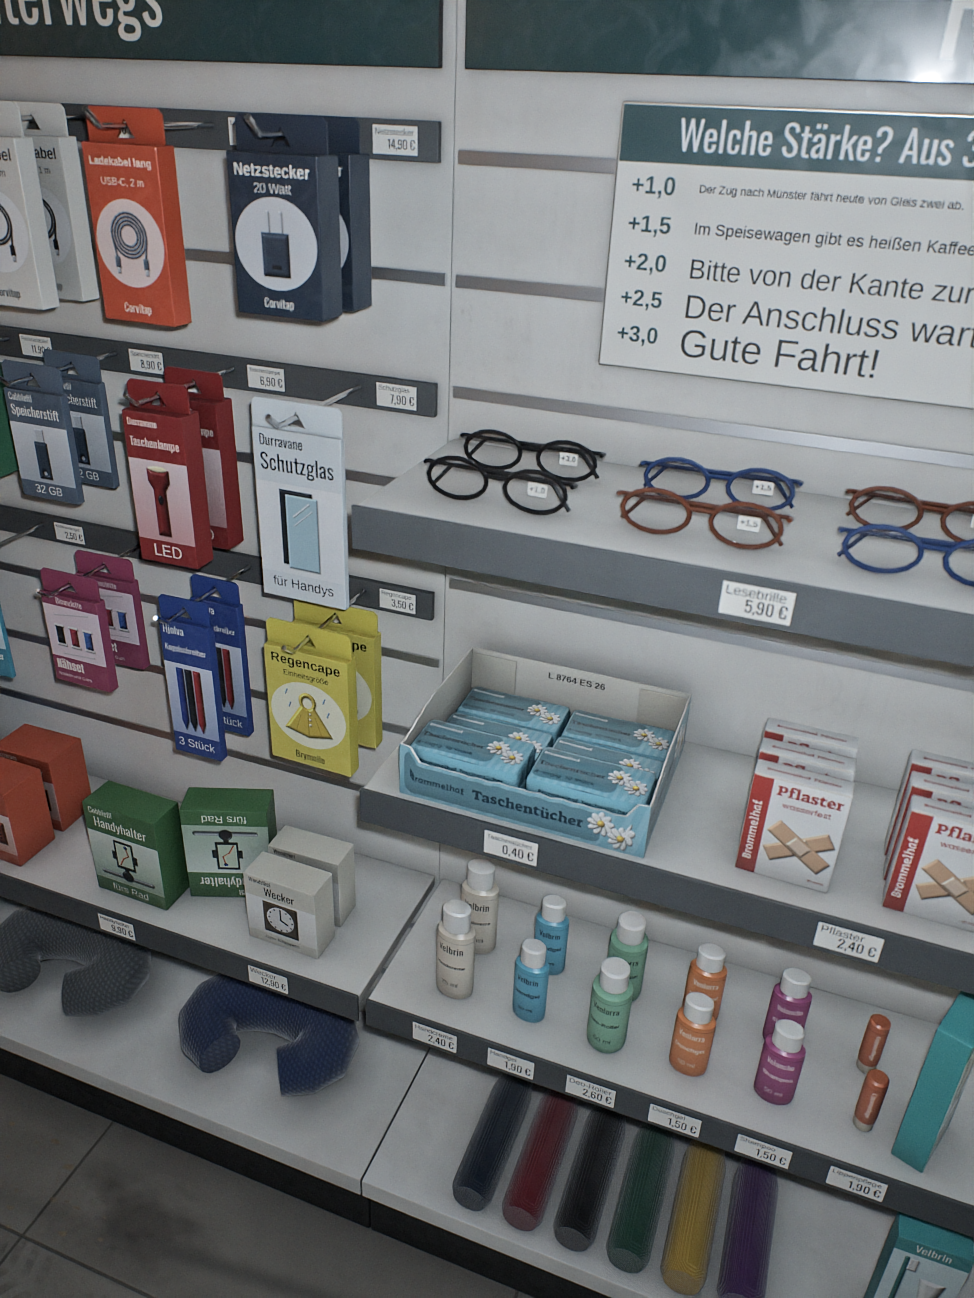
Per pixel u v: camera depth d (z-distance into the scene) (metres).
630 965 1.043
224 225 0.952
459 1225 1.157
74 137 0.896
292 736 1.031
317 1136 1.240
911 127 0.717
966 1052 0.835
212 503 0.996
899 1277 1.009
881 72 0.708
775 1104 0.969
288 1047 1.268
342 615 1.017
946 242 0.741
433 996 1.073
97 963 1.368
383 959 1.119
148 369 1.047
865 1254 1.135
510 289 0.879
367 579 1.072
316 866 1.123
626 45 0.757
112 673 1.100
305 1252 1.242
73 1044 1.346
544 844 0.873
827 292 0.785
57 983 1.436
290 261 0.788
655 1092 0.978
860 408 0.819
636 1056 1.014
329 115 0.870
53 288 0.909
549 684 1.028
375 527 0.790
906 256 0.754
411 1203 1.173
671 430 0.884
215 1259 1.231
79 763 1.290
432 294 0.908
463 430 0.957
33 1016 1.384
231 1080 1.306
